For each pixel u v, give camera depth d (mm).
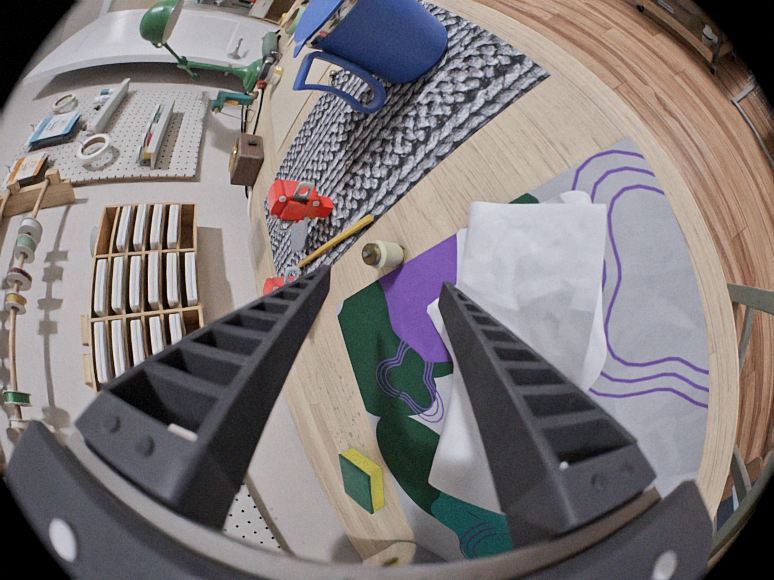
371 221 218
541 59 96
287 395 437
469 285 133
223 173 571
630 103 443
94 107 248
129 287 296
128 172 350
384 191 208
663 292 76
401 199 197
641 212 81
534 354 70
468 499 103
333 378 300
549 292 99
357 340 254
